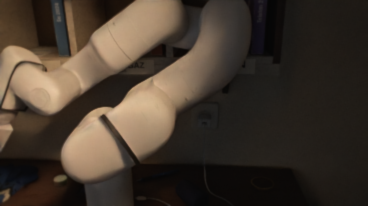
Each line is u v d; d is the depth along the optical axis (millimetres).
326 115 923
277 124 951
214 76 491
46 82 554
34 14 923
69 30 692
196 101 526
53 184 928
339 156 961
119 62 546
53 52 798
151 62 691
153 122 451
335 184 995
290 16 842
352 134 932
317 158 973
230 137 985
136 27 516
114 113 458
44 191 894
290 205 801
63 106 581
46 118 1045
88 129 470
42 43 951
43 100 551
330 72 879
